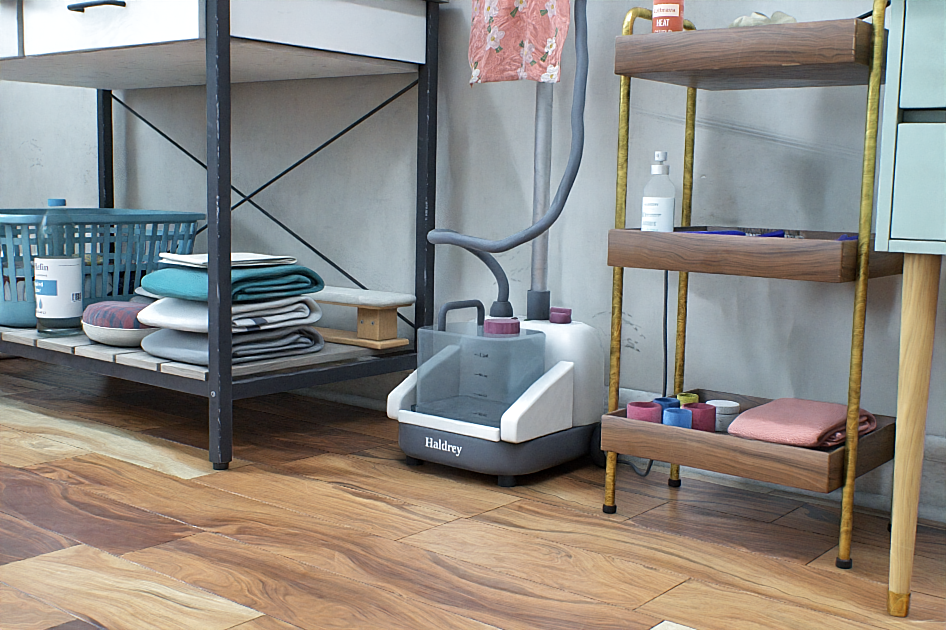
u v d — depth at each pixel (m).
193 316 2.005
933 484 1.752
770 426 1.579
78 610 1.305
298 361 2.113
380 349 2.246
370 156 2.474
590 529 1.656
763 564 1.519
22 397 2.535
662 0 1.605
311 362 2.140
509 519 1.697
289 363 2.095
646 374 2.077
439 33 2.322
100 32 2.031
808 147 1.849
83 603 1.327
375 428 2.299
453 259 2.348
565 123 2.145
